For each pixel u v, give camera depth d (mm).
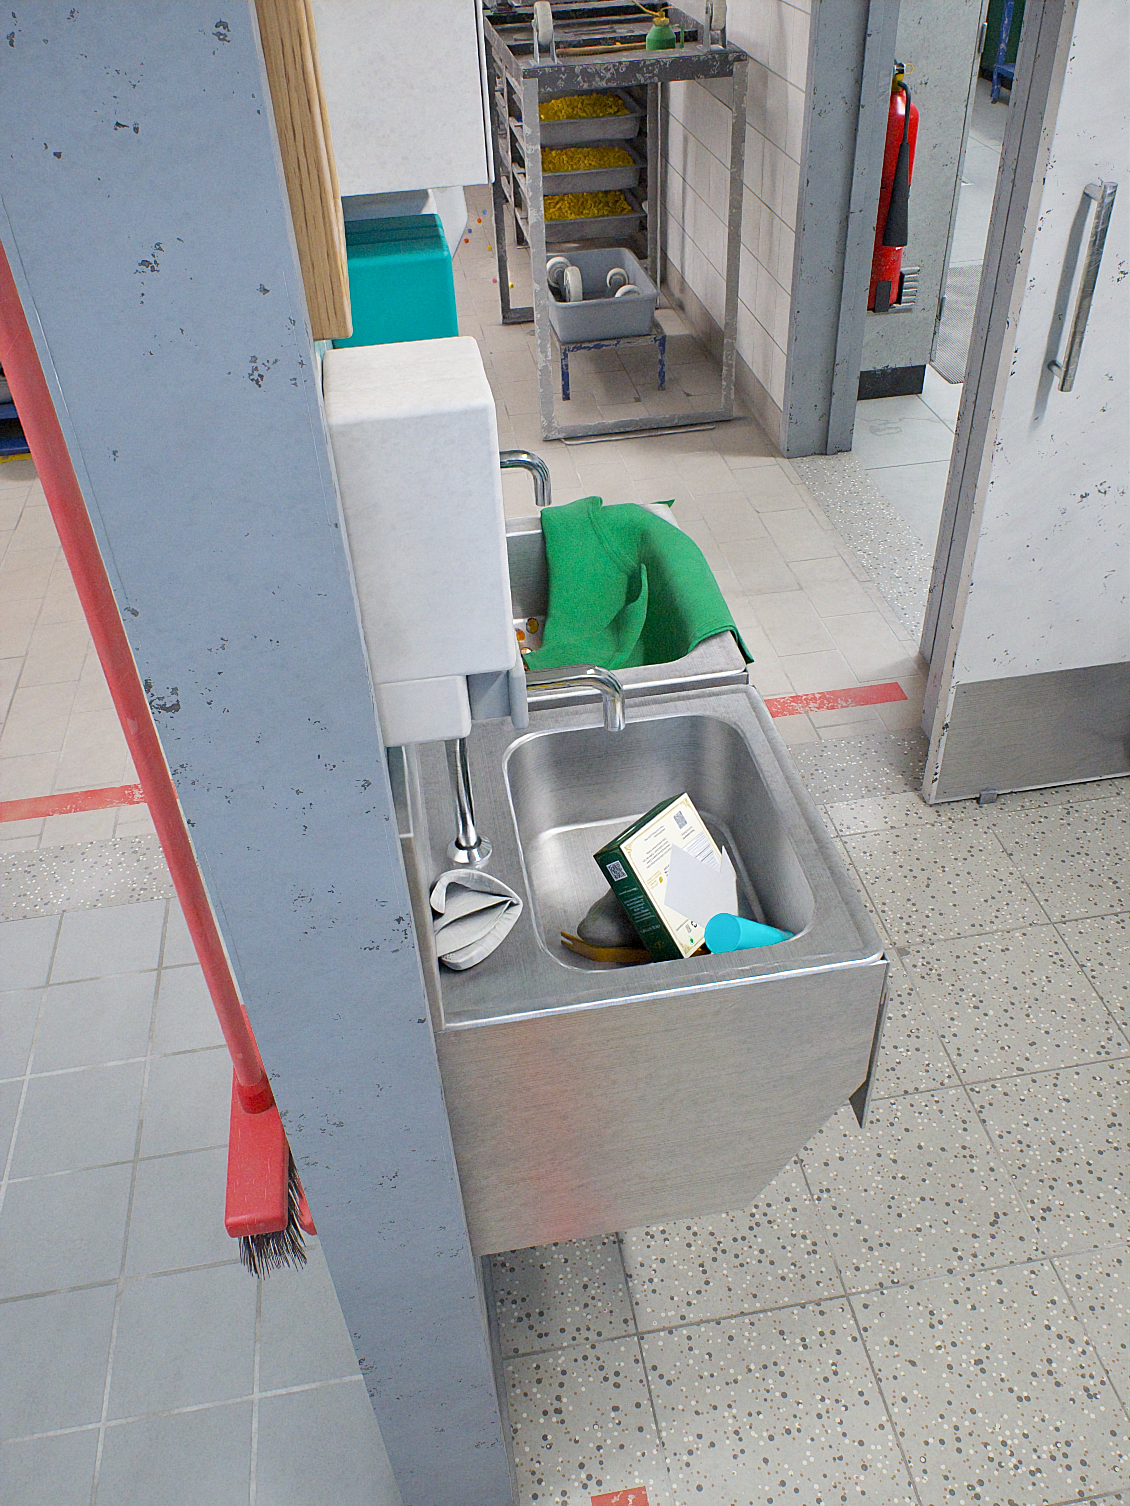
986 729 2400
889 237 3447
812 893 1133
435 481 742
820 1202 1844
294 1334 1722
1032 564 2174
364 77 838
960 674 2304
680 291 4818
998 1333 1682
